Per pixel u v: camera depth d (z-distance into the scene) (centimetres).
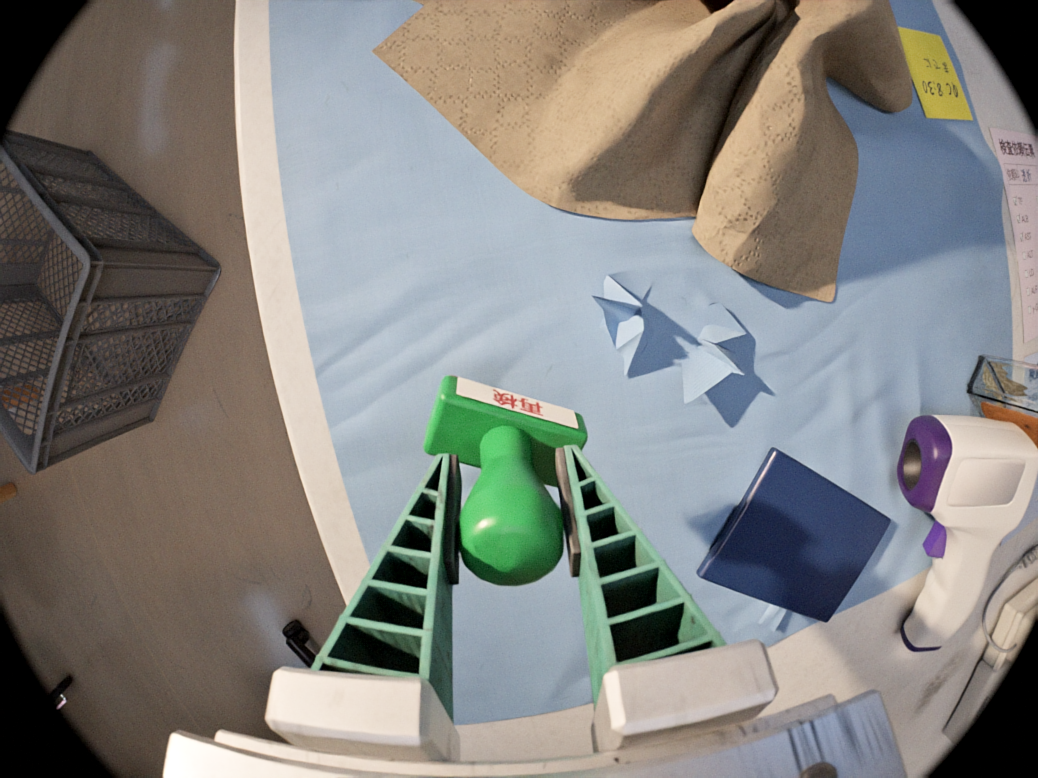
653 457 20.9
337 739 5.7
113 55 76.7
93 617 98.6
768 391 20.7
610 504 10.5
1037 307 21.0
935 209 19.7
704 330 20.0
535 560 10.2
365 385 20.0
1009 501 16.2
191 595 97.7
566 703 22.8
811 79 13.5
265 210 18.8
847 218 19.2
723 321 19.9
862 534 21.4
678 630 8.5
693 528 21.5
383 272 19.4
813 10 12.3
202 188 84.8
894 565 22.8
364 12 17.5
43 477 91.8
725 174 16.9
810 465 21.4
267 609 98.6
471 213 19.2
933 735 27.5
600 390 20.4
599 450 20.7
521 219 19.3
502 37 17.8
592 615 8.6
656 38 14.9
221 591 97.7
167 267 69.4
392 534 10.0
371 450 20.4
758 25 14.2
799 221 17.8
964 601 19.0
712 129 18.2
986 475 16.5
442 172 18.9
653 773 5.0
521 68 18.1
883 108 18.0
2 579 96.4
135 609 98.2
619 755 6.2
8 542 94.3
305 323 19.5
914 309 20.5
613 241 19.5
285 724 5.8
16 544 94.5
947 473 17.3
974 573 18.3
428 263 19.4
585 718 23.1
